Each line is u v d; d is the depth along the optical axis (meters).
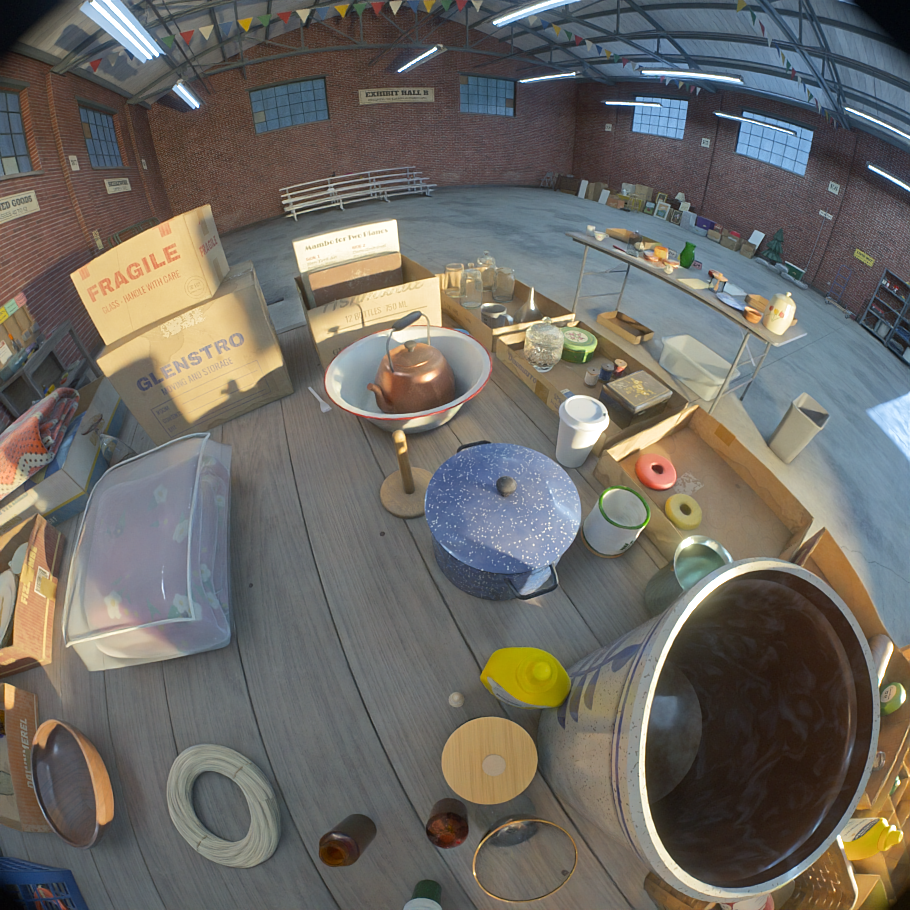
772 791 0.147
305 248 0.810
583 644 0.448
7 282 1.270
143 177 4.342
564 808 0.301
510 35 5.467
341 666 0.434
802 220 4.829
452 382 0.737
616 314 2.784
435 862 0.256
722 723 0.296
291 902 0.189
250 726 0.363
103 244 3.129
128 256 0.420
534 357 0.894
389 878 0.237
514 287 1.150
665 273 1.716
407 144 8.478
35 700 0.269
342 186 8.814
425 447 0.699
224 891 0.174
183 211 6.821
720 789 0.213
